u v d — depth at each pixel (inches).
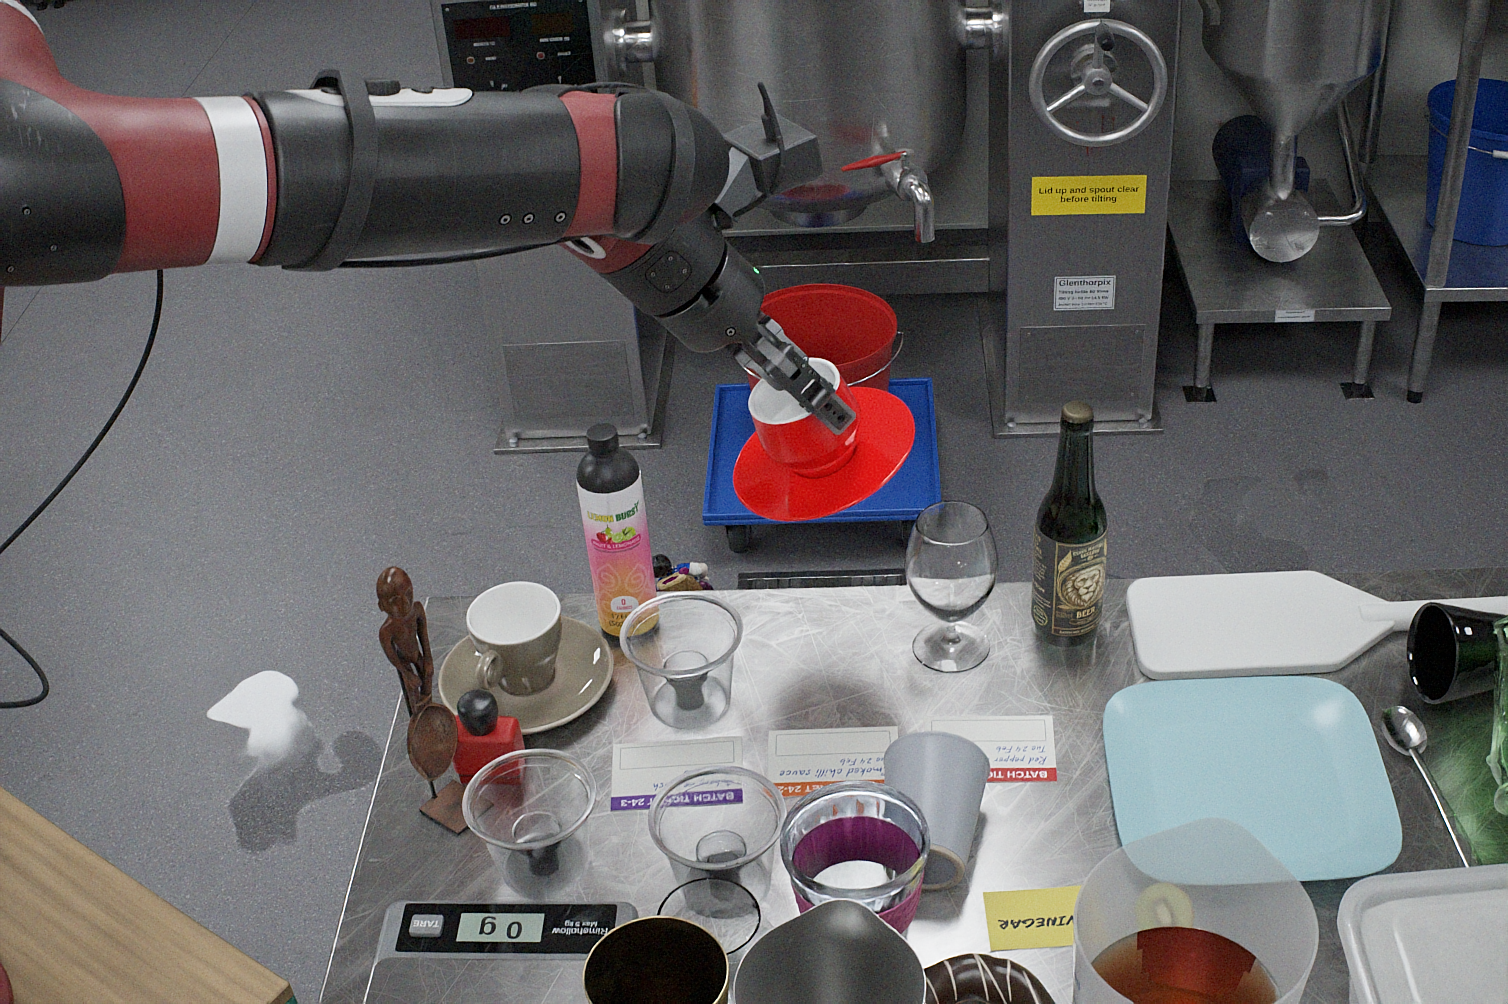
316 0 213.63
